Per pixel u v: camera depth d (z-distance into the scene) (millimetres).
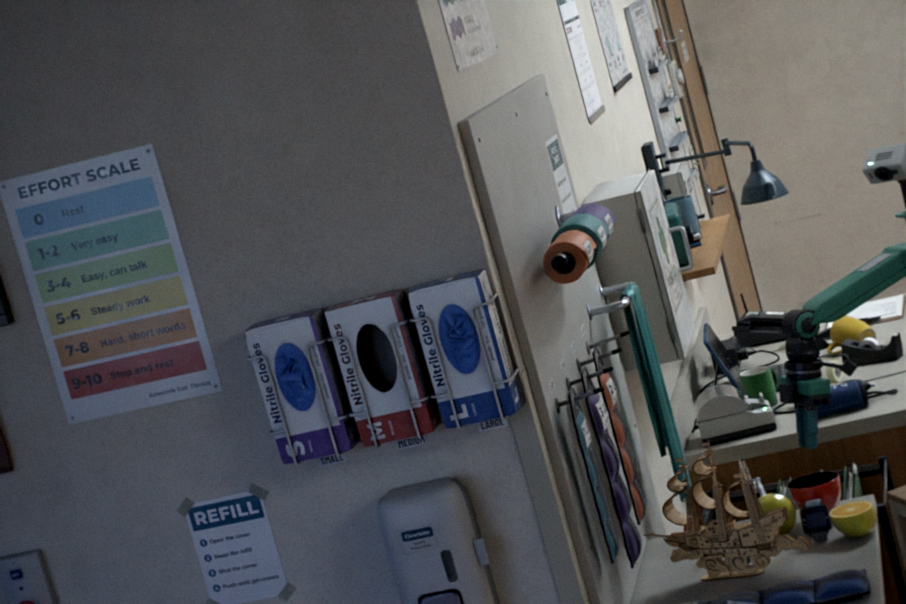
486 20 3711
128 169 3299
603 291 4147
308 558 3379
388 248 3250
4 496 3455
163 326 3342
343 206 3250
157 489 3402
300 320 3221
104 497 3422
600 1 5479
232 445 3363
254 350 3245
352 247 3260
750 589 3517
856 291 3650
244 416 3350
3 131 3326
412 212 3232
